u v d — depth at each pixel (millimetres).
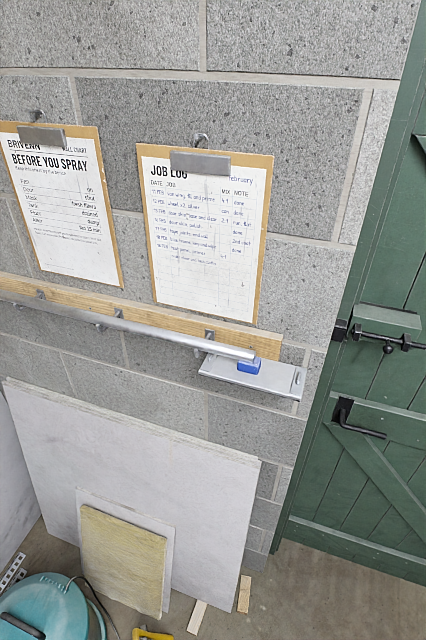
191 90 518
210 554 1274
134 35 499
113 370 1009
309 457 1233
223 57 480
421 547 1338
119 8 484
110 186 659
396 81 435
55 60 556
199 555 1302
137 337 889
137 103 554
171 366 911
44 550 1627
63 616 1096
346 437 1078
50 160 655
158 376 954
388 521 1306
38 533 1684
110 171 641
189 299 743
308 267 623
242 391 876
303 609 1463
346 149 497
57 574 1238
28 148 656
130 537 1278
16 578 1521
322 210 558
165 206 633
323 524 1475
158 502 1229
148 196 632
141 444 1111
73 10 504
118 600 1464
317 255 604
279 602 1482
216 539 1217
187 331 784
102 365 1013
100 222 702
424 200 654
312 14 422
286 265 635
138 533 1266
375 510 1291
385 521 1312
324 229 574
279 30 442
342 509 1359
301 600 1487
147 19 482
